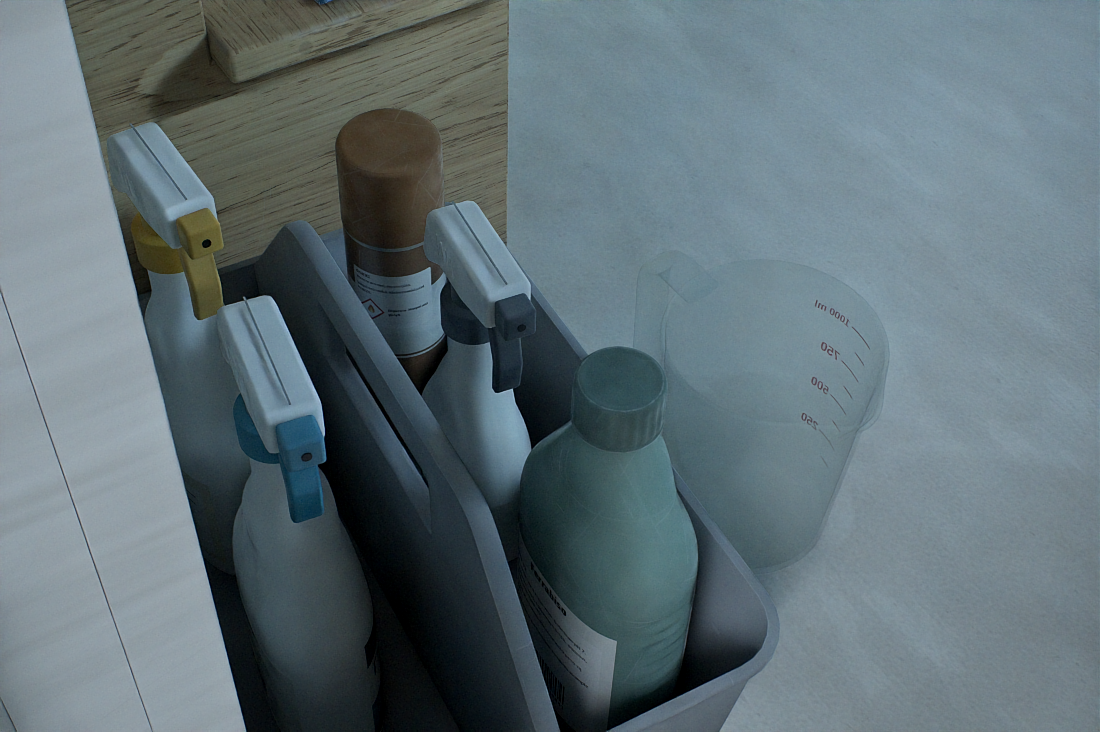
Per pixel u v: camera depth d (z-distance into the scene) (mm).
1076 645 827
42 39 135
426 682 796
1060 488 902
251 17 780
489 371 762
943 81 1175
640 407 598
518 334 680
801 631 828
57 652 194
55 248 151
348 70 841
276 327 600
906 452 917
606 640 670
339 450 805
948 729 789
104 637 197
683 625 682
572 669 709
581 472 629
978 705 799
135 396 171
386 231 775
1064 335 989
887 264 1031
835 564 859
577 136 1115
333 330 744
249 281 851
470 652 694
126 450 176
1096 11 1248
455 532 642
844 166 1101
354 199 766
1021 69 1189
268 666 711
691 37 1205
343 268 879
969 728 790
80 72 140
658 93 1154
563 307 993
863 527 878
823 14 1233
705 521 731
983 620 836
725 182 1085
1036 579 856
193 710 221
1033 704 801
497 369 711
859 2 1246
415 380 863
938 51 1202
